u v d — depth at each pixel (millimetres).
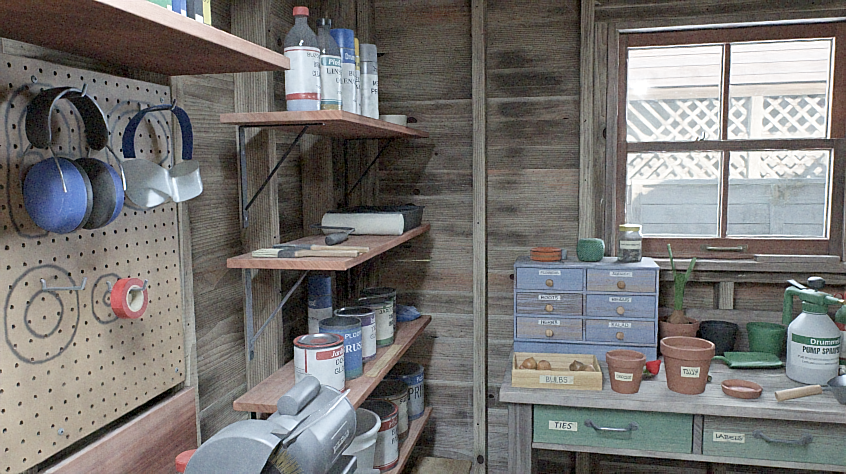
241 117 1352
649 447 1702
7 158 810
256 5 1565
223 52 950
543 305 2000
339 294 2344
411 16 2316
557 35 2218
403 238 1834
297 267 1362
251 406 1420
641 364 1682
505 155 2297
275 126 1436
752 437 1645
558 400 1700
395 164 2387
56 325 892
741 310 2078
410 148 2364
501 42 2261
